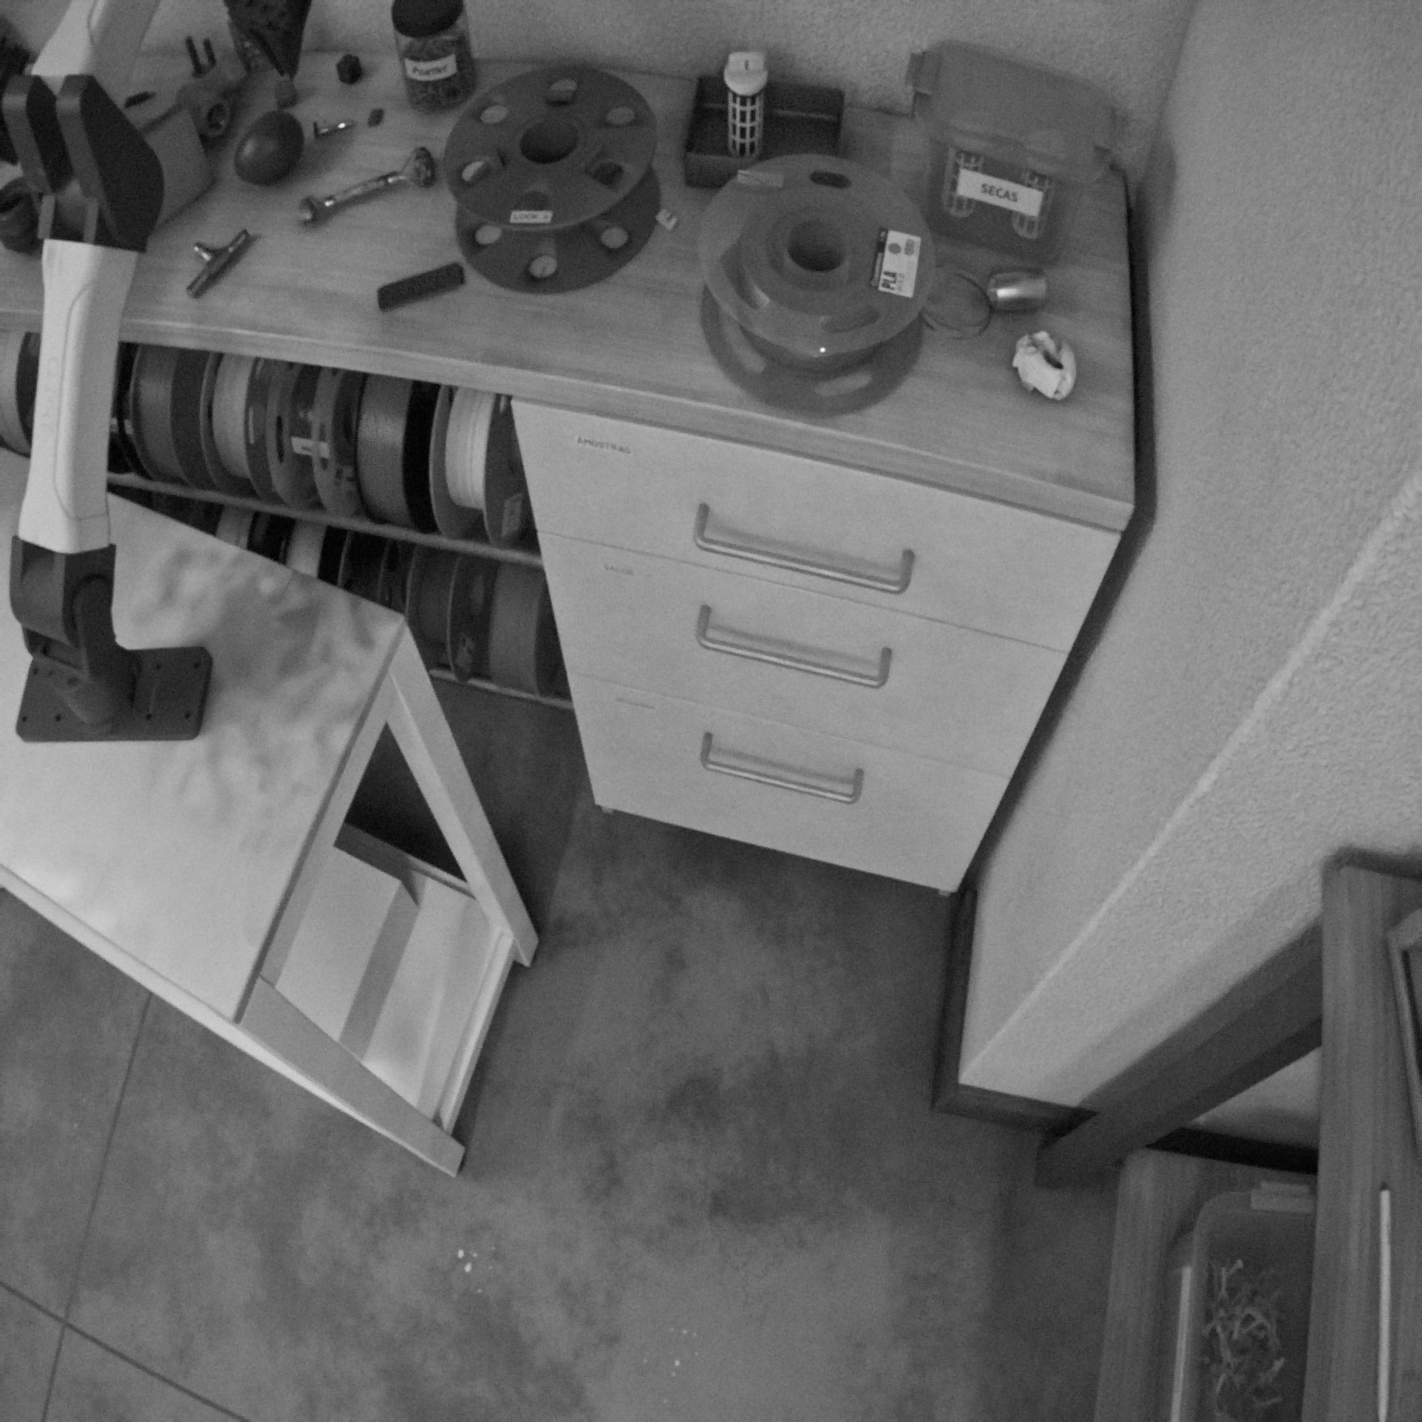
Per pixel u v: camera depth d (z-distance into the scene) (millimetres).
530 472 983
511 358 883
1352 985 612
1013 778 1339
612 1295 1367
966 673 1072
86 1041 1482
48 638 776
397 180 963
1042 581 929
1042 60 946
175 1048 1484
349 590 1513
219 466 1197
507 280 915
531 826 1627
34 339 1192
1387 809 620
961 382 872
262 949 767
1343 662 522
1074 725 1045
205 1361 1309
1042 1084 1294
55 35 610
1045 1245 1385
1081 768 989
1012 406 863
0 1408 1253
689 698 1249
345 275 928
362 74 1053
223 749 827
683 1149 1445
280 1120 1449
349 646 862
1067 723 1078
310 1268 1369
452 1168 1383
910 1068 1486
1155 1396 1126
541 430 932
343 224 956
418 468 1165
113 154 642
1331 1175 582
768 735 1274
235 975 755
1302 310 562
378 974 1327
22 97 602
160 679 840
